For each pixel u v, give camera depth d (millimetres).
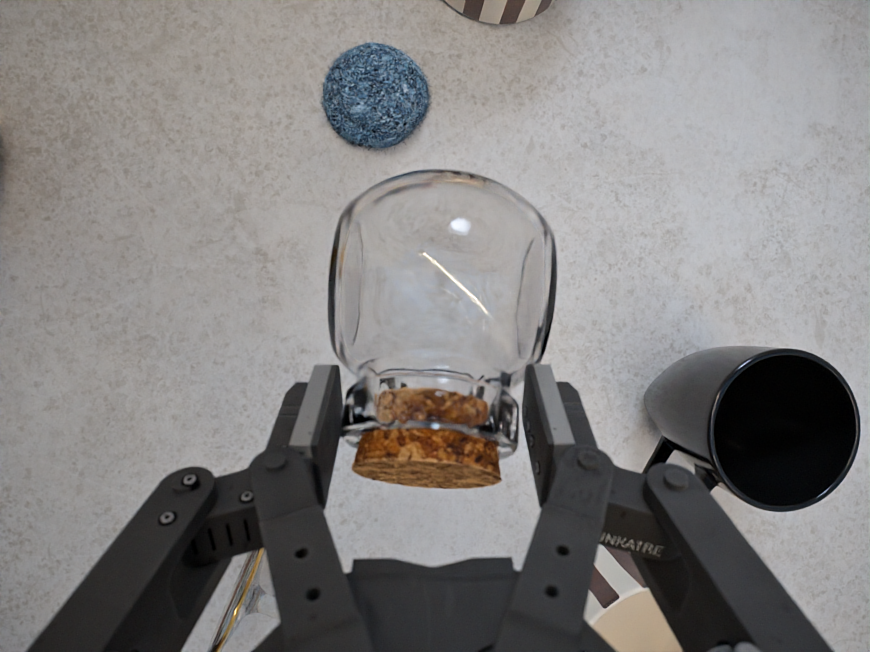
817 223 400
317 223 364
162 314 355
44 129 346
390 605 103
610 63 382
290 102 361
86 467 352
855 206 402
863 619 409
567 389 165
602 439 386
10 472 348
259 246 360
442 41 370
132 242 353
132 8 350
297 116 361
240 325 360
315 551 105
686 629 118
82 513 352
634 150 385
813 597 405
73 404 351
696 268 391
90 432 352
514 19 363
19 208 345
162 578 109
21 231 346
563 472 130
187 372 357
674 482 126
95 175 350
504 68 375
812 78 397
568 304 382
